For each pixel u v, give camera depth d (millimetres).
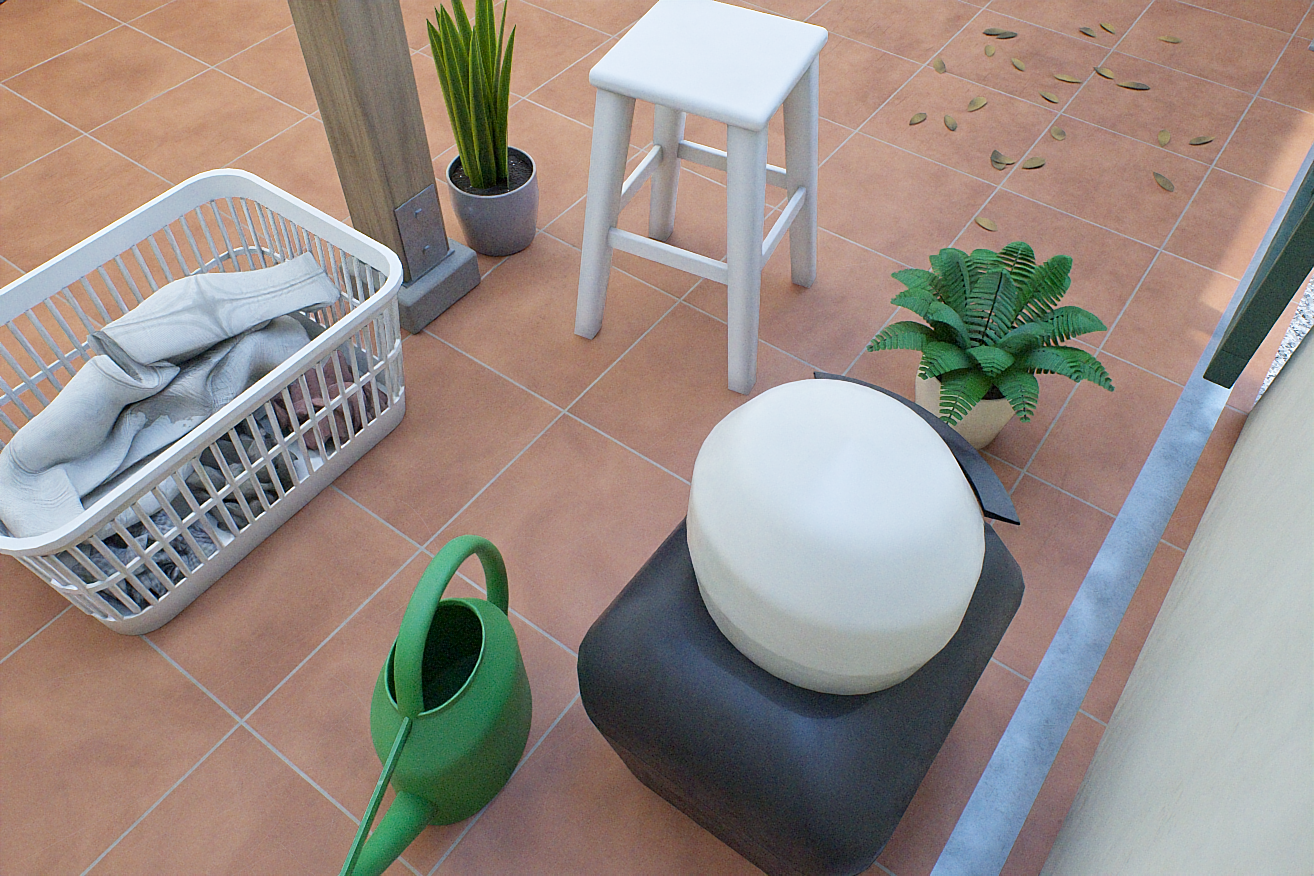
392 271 1266
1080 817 1014
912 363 1540
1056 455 1426
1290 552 771
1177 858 621
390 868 1063
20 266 1671
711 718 872
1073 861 926
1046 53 2123
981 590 953
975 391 1246
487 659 1013
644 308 1615
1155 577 1298
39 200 1784
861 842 848
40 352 1544
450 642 1171
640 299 1629
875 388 930
